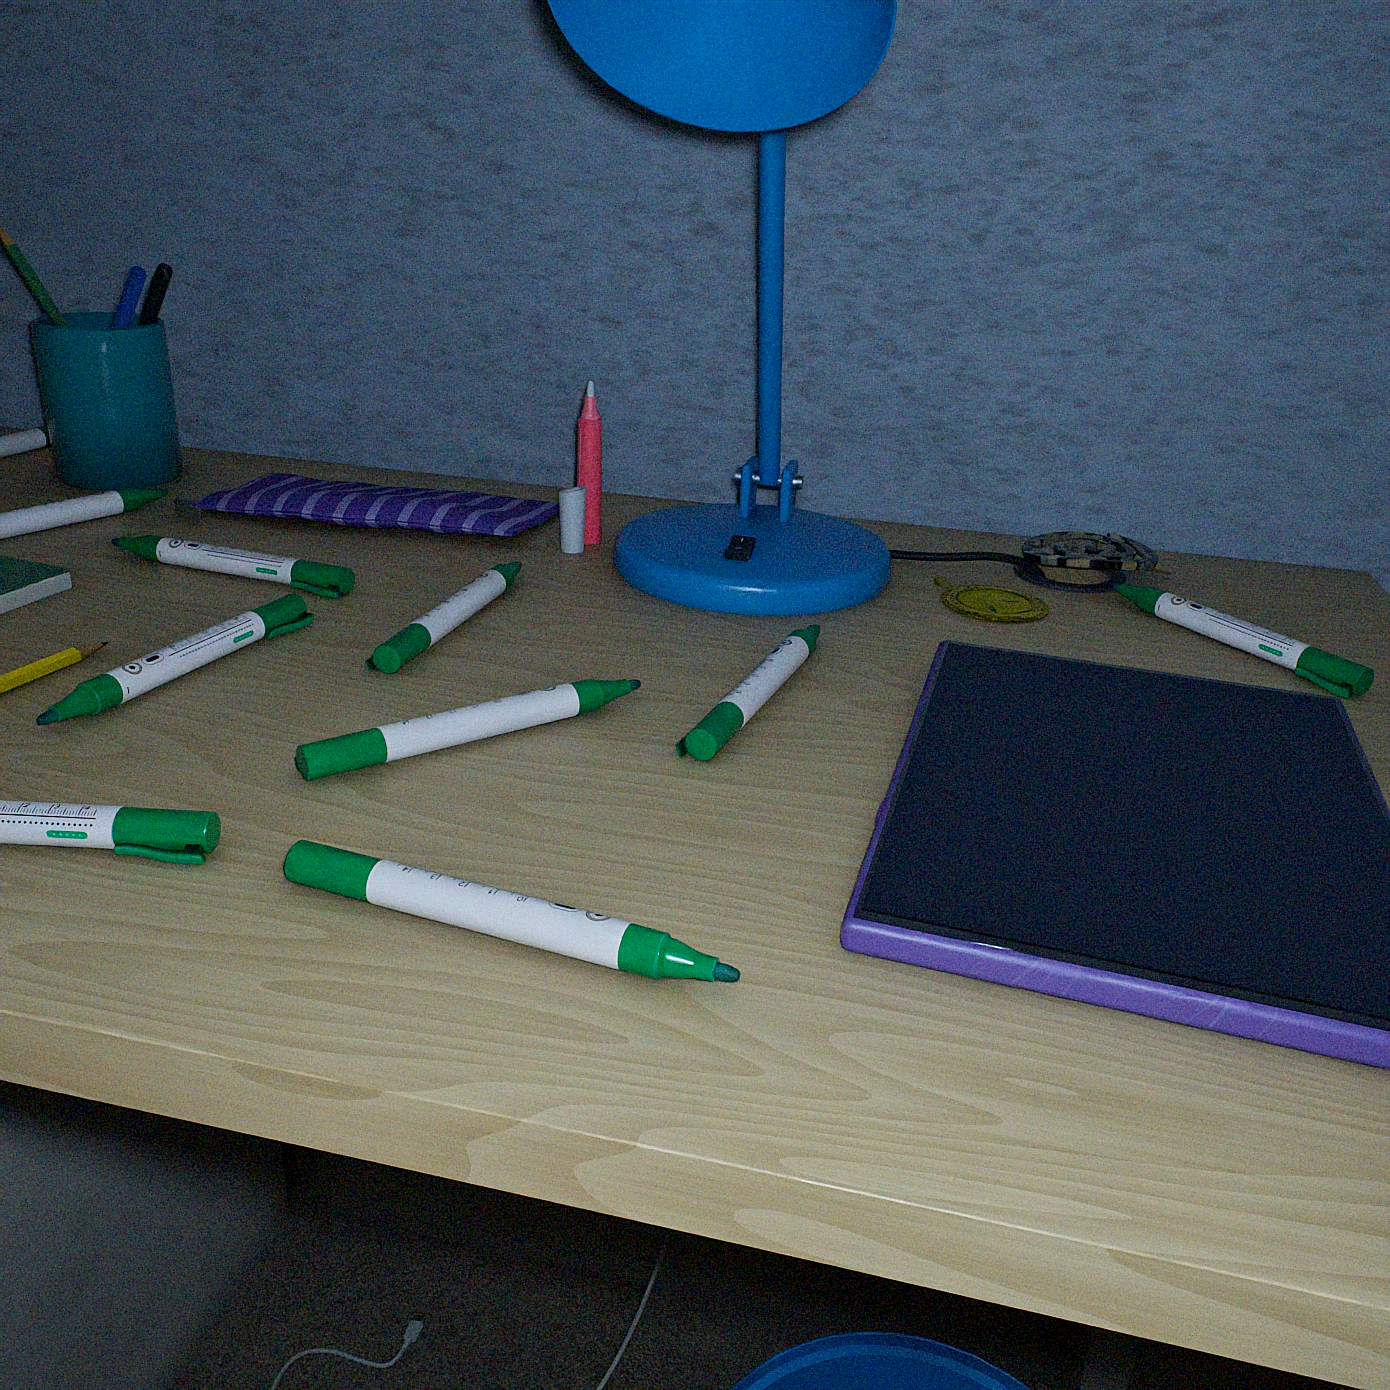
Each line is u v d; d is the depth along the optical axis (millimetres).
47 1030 331
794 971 363
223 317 886
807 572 648
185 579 650
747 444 832
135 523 736
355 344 870
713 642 601
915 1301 1075
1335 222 704
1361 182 694
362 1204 1194
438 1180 1157
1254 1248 278
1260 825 430
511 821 435
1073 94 709
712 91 518
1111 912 376
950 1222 284
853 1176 291
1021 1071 328
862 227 763
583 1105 309
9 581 606
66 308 912
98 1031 327
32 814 401
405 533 742
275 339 883
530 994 348
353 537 730
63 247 894
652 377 829
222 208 854
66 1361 891
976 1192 289
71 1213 873
